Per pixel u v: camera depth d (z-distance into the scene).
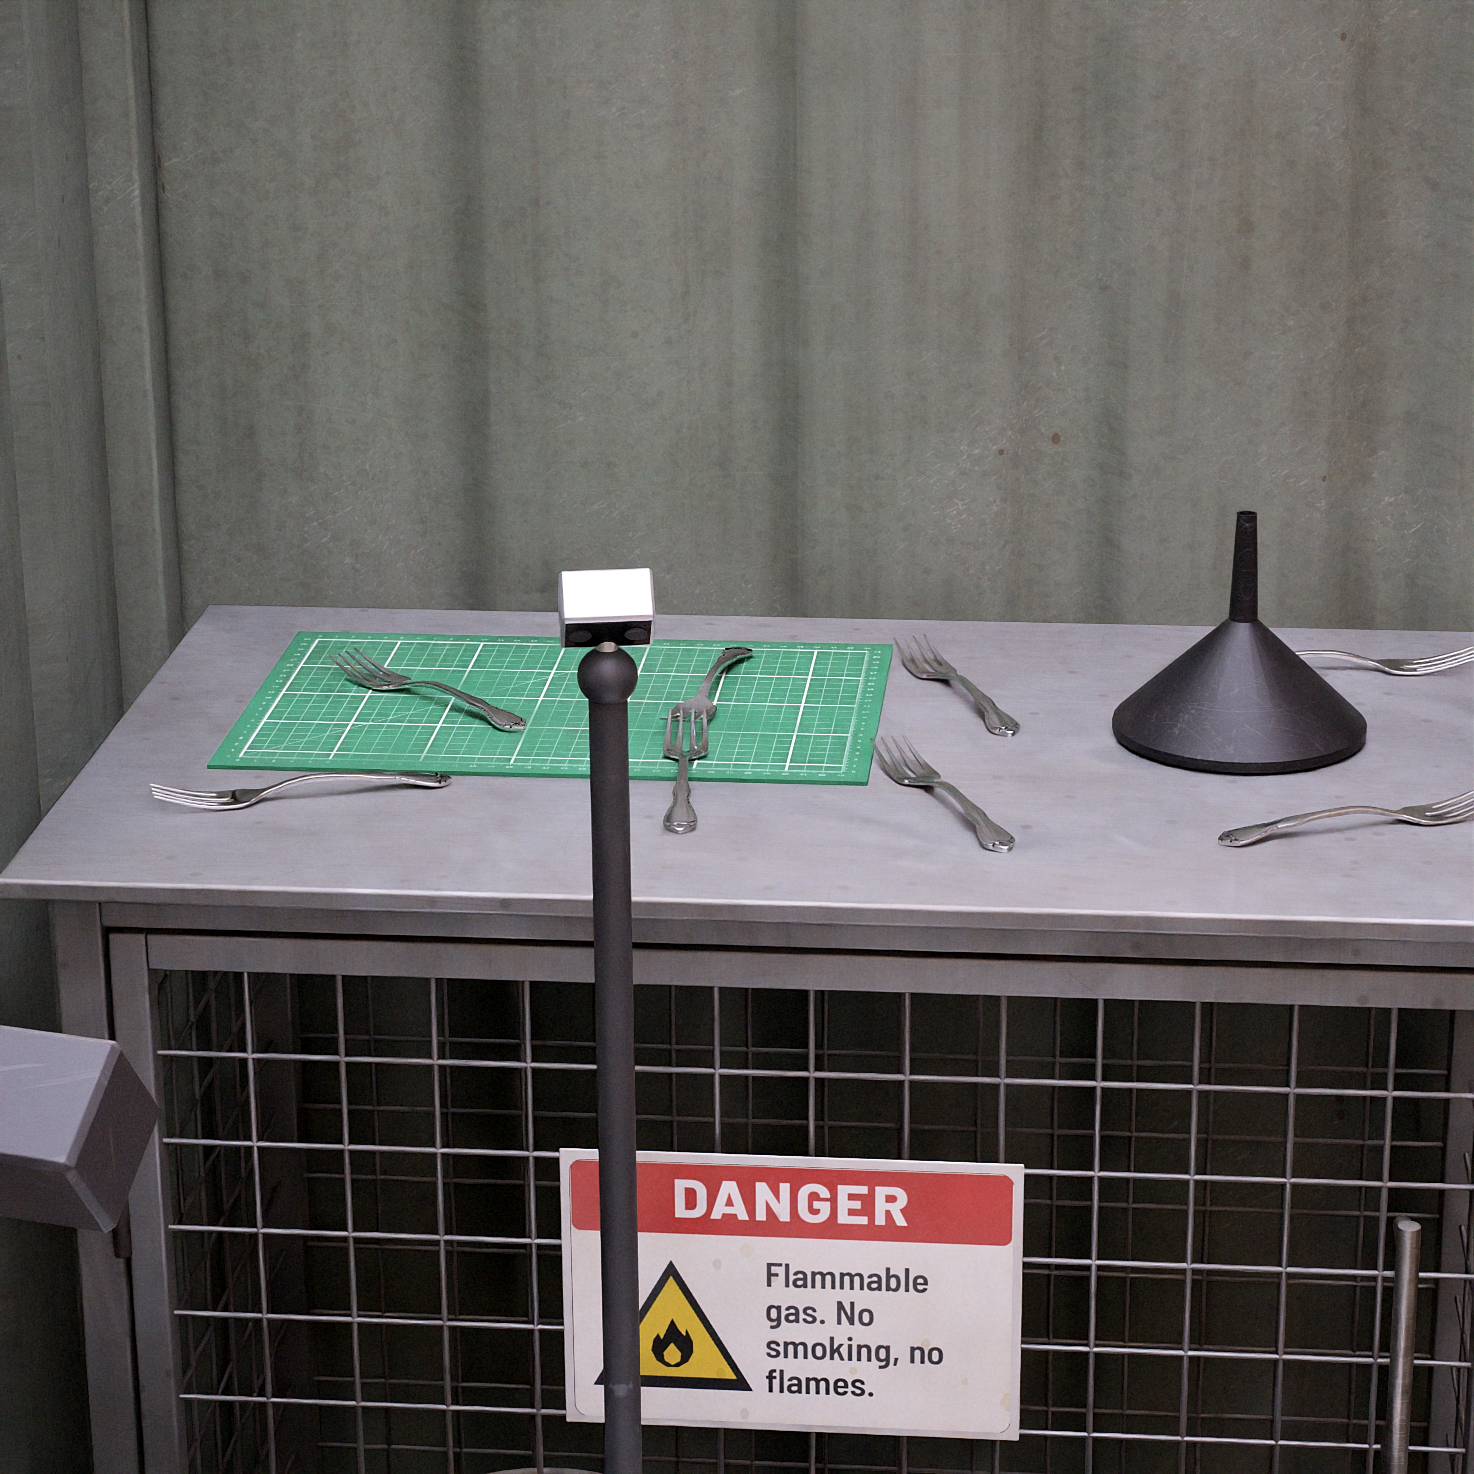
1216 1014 2.332
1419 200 2.225
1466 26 2.179
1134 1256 2.449
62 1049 0.691
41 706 2.223
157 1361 1.998
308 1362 2.465
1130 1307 2.462
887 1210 1.922
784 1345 1.954
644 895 1.852
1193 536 2.284
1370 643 2.224
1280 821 1.918
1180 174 2.212
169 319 2.310
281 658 2.208
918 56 2.204
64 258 2.194
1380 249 2.237
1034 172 2.242
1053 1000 2.419
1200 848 1.906
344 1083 1.942
